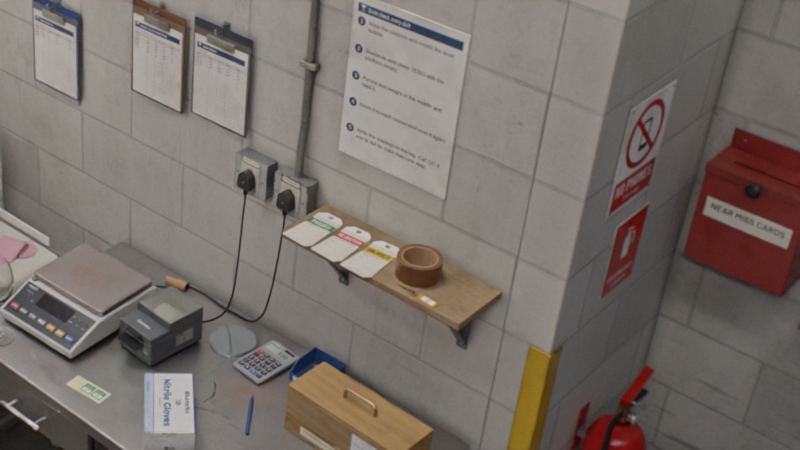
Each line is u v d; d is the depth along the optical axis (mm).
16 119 4038
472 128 2851
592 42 2573
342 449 3090
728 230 3059
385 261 3037
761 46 2969
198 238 3641
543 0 2613
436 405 3242
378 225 3151
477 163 2877
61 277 3542
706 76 2973
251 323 3566
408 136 2979
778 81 2972
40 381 3332
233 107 3319
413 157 2992
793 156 3009
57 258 3615
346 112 3083
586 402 3272
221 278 3637
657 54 2698
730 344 3307
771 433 3321
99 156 3816
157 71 3470
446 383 3190
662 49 2708
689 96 2942
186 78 3430
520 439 3086
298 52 3122
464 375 3139
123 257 3803
